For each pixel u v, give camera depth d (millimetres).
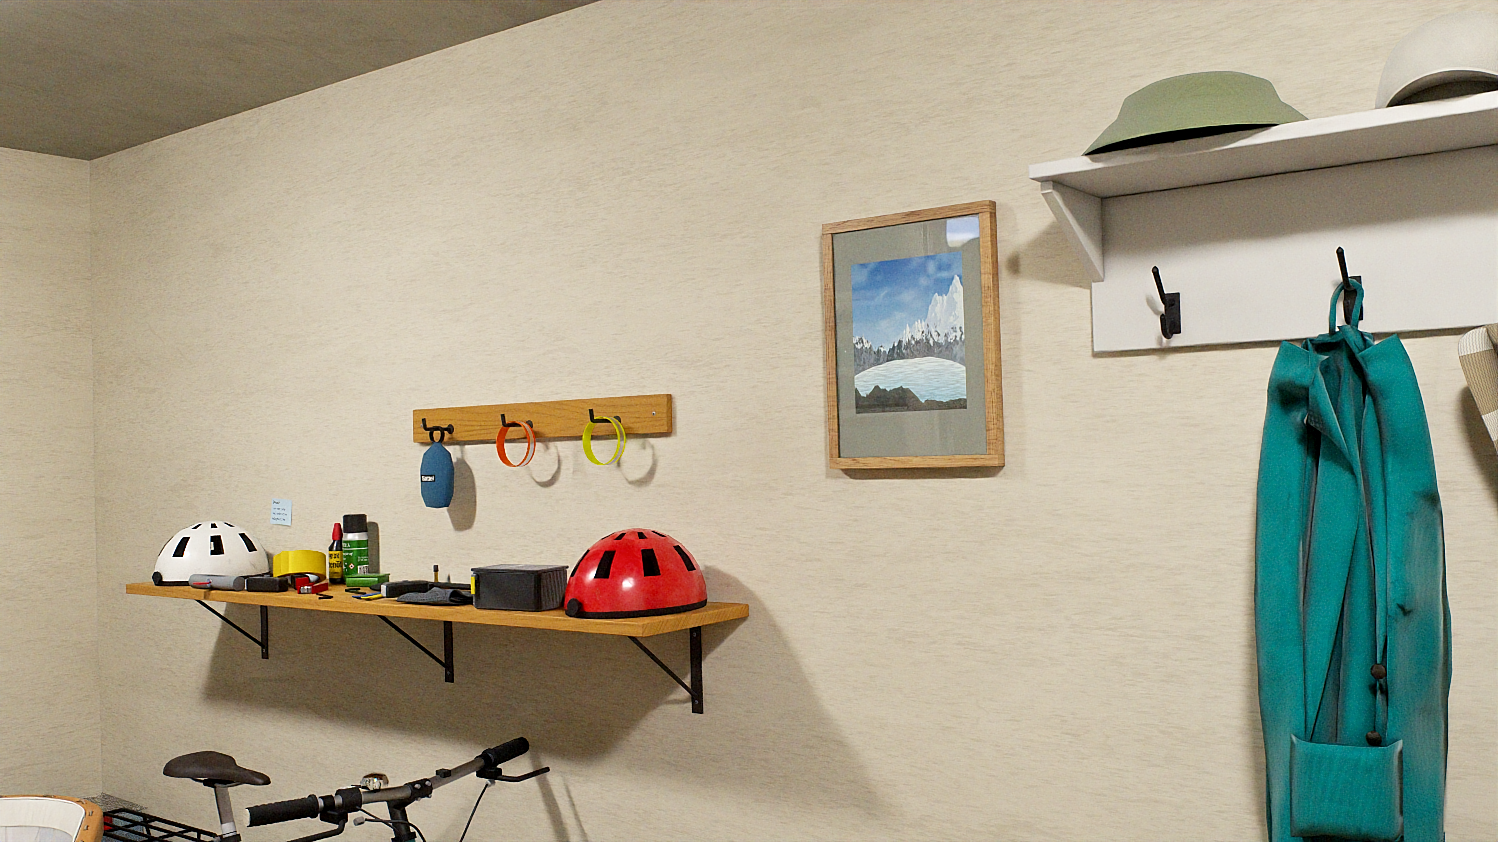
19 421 3467
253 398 3166
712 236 2330
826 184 2188
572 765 2535
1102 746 1905
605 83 2483
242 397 3194
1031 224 1970
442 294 2757
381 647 2878
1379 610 1546
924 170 2078
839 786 2173
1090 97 1915
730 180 2307
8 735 3413
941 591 2061
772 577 2254
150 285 3448
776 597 2249
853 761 2157
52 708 3507
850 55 2159
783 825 2240
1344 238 1691
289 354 3079
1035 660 1967
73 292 3595
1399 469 1584
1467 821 1621
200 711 3309
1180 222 1819
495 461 2662
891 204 2114
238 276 3205
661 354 2401
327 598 2551
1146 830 1865
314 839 2091
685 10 2367
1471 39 1452
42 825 2502
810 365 2207
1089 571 1917
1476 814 1615
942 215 2028
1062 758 1941
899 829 2106
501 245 2651
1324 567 1590
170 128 3325
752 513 2279
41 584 3497
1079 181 1762
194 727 3326
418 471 2803
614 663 2470
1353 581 1579
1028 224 1973
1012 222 1989
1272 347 1763
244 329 3189
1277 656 1609
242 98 3075
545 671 2578
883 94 2122
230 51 2720
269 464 3127
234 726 3219
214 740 3272
